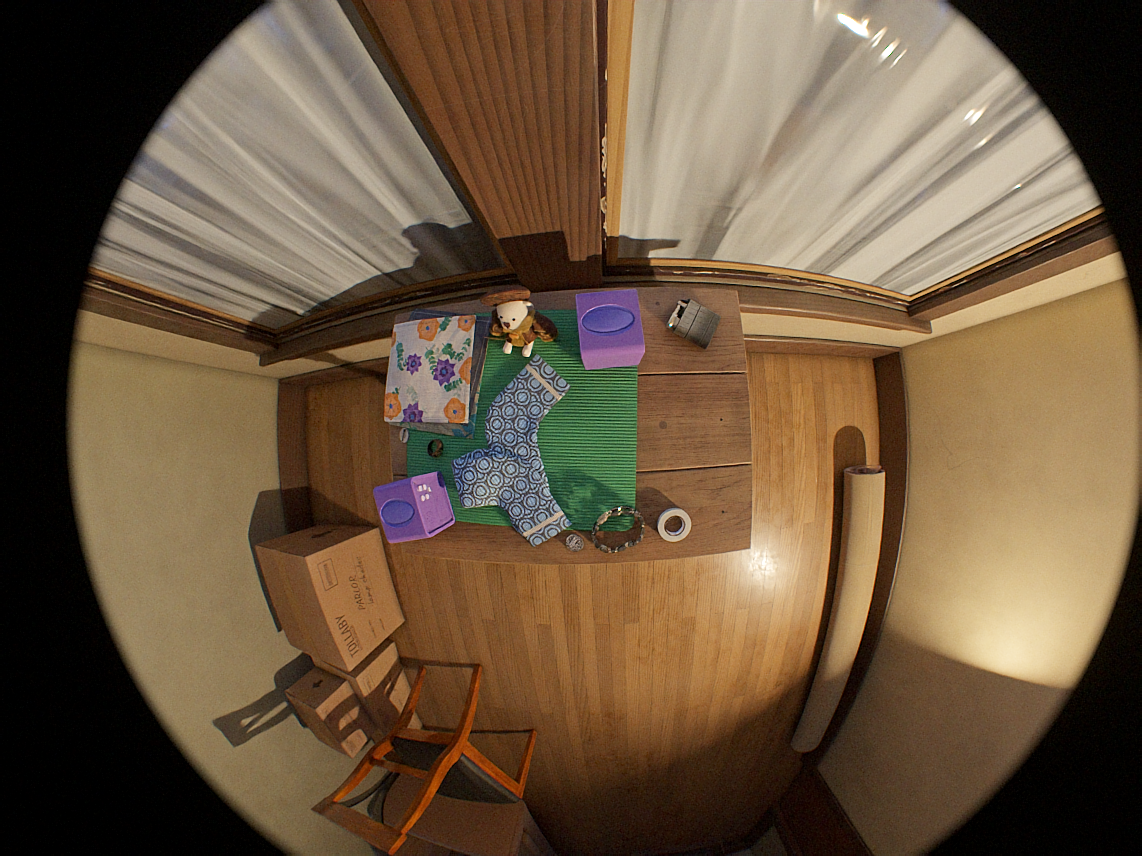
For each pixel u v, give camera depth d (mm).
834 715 882
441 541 401
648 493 404
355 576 800
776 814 798
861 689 802
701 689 987
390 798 522
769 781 941
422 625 995
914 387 823
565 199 287
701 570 1009
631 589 1007
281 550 606
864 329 733
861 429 1029
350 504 1012
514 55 106
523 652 994
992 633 281
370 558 910
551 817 926
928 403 755
